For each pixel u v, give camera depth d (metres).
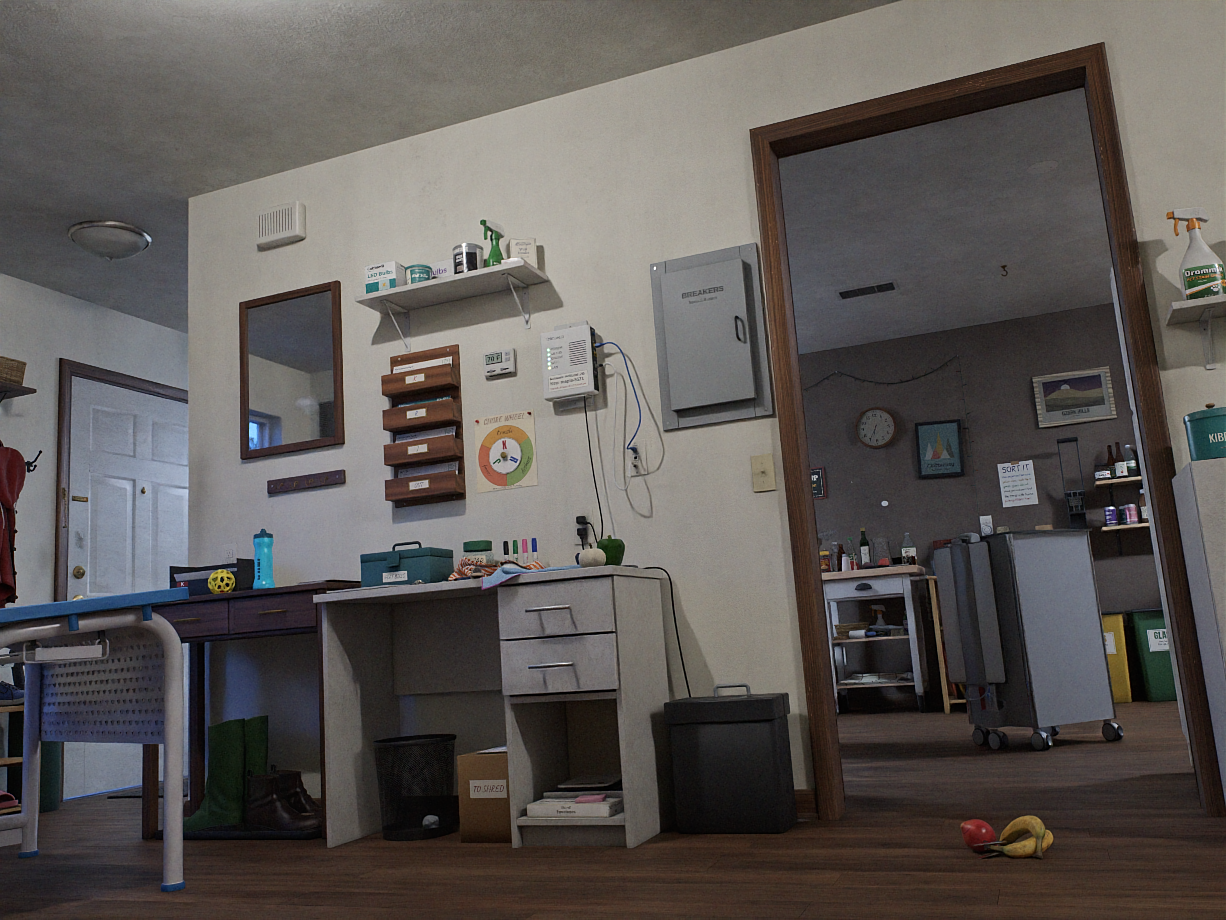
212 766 3.522
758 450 3.250
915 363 7.082
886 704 6.838
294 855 3.051
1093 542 6.526
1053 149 4.411
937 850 2.504
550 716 3.211
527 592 2.989
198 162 3.993
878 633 6.734
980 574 4.341
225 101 3.580
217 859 3.076
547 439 3.527
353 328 3.888
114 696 3.086
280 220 4.018
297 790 3.548
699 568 3.269
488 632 3.436
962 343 6.985
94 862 3.176
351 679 3.329
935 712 6.281
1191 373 2.833
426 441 3.618
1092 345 6.685
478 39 3.324
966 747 4.466
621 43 3.403
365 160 3.975
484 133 3.791
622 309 3.490
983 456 6.838
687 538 3.296
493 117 3.786
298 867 2.865
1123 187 2.946
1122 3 3.031
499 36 3.316
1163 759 3.712
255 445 3.968
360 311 3.887
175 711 2.752
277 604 3.492
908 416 7.051
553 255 3.616
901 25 3.267
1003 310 6.683
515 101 3.715
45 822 4.180
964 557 4.410
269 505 3.920
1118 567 6.455
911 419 7.041
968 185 4.715
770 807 2.865
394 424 3.677
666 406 3.371
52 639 3.347
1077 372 6.668
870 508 7.060
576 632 2.917
